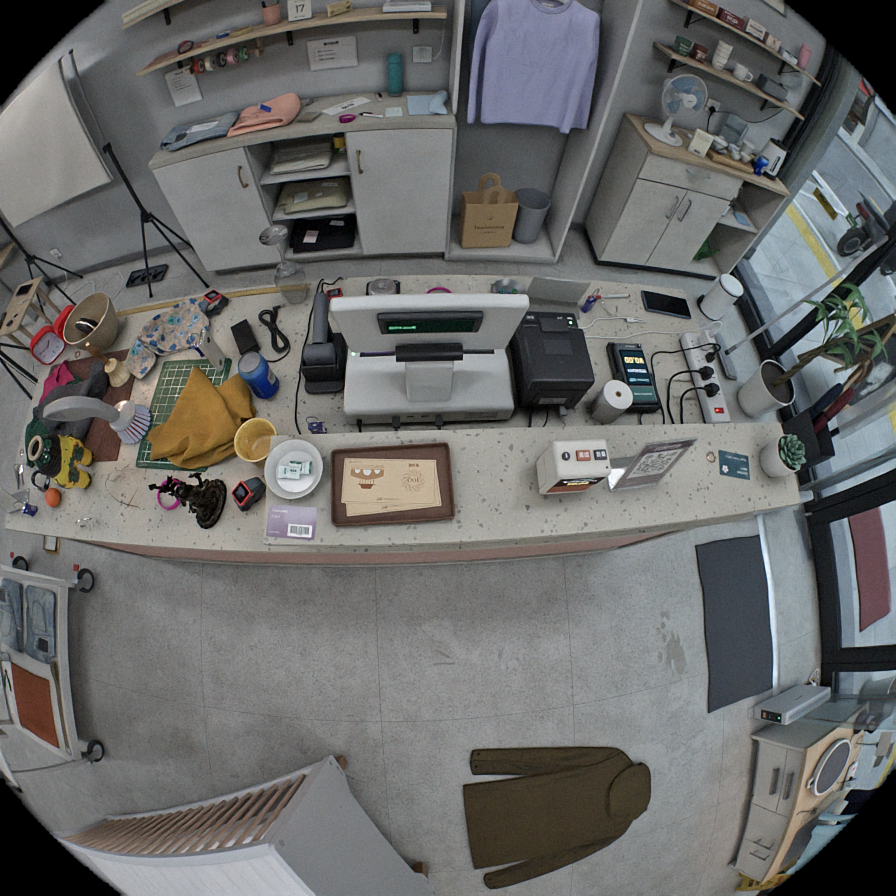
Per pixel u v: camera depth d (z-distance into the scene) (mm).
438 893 1090
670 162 1508
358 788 1296
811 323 1692
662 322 1045
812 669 1460
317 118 1400
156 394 900
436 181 1700
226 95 1370
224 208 1683
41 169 1096
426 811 1269
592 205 2186
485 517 664
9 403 1821
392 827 1231
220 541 788
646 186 1667
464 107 1624
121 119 1270
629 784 1269
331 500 647
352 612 1572
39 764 1014
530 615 1595
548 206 2004
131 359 899
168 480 667
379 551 801
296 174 1629
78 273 2184
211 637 1487
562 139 1789
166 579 1557
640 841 1180
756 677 1463
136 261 2243
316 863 671
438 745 1386
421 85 1497
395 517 655
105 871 477
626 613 1602
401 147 1510
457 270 2223
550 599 1621
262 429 843
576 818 1233
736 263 2108
